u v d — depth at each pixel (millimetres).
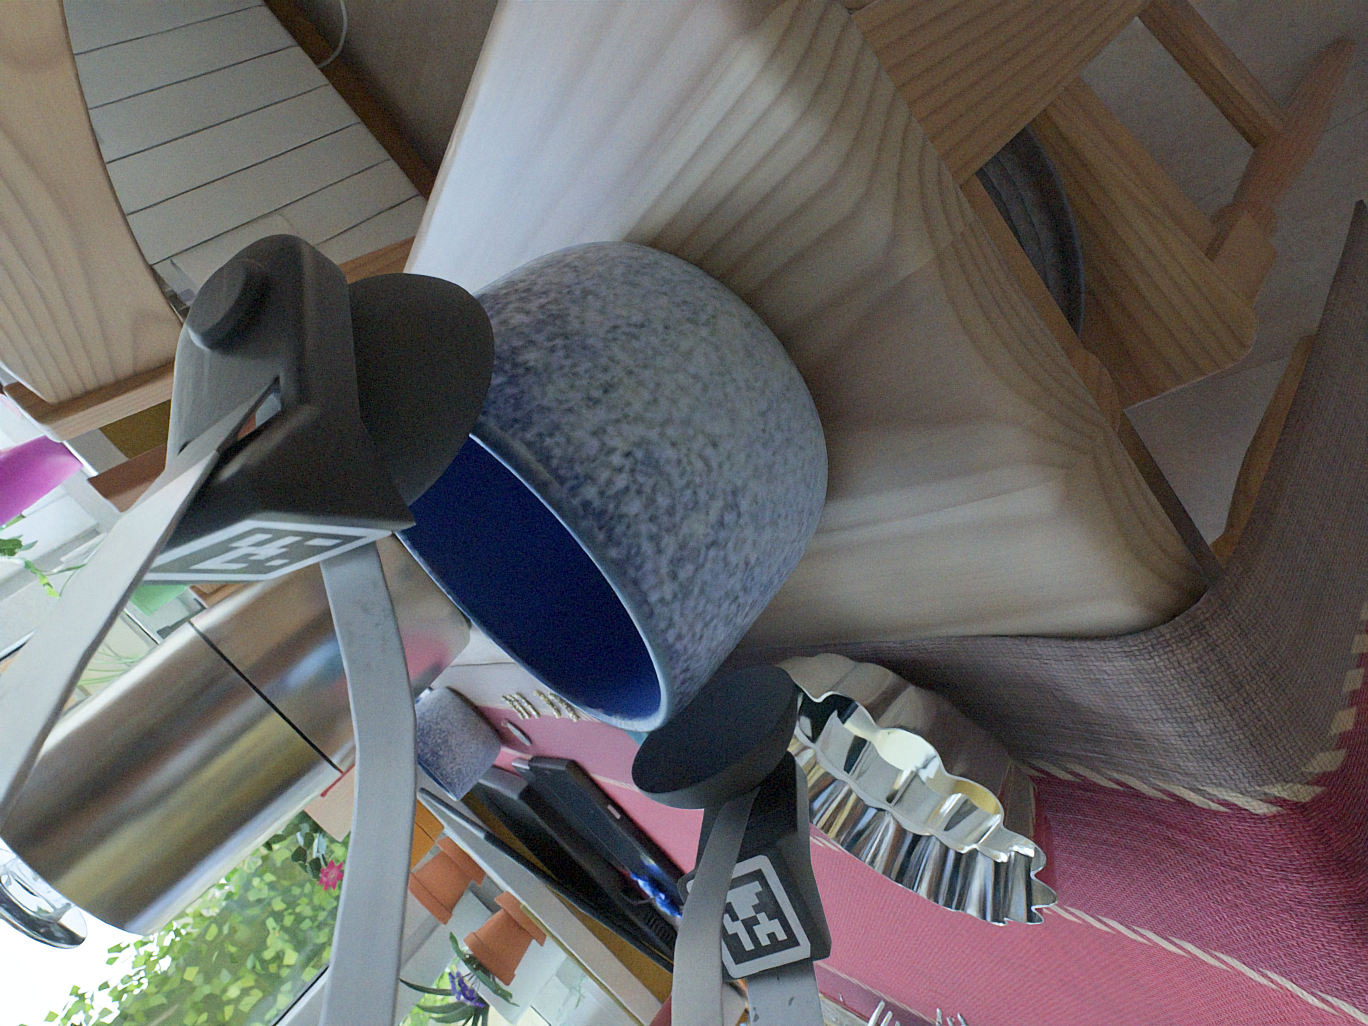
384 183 1337
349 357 81
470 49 1212
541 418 113
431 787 1034
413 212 1353
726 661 266
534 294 132
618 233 163
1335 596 154
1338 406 172
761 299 148
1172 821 165
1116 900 204
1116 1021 253
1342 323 185
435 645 451
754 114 123
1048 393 129
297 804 411
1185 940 195
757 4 114
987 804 199
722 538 126
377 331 91
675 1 119
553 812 750
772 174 128
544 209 173
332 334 80
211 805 370
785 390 139
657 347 126
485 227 193
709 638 131
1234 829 153
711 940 105
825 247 131
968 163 194
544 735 571
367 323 92
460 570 190
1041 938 249
